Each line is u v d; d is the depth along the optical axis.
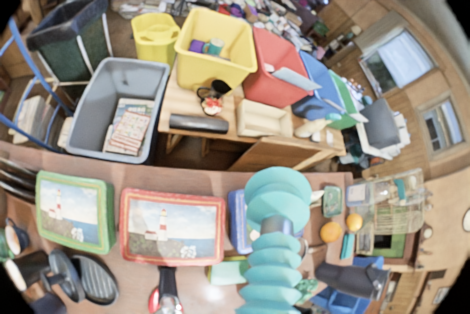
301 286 0.274
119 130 0.737
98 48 0.529
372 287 0.143
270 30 1.756
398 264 0.828
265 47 0.747
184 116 0.501
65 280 0.075
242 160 0.767
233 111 0.654
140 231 0.177
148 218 0.188
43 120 0.375
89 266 0.136
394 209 1.274
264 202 0.052
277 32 1.750
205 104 0.537
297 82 0.538
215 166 1.122
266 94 0.645
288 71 0.465
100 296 0.116
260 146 0.634
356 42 2.039
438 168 0.761
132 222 0.176
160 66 0.679
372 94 1.997
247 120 0.667
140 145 0.792
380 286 0.125
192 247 0.200
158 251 0.177
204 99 0.534
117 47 1.021
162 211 0.201
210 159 1.122
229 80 0.542
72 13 0.263
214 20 0.570
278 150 0.691
